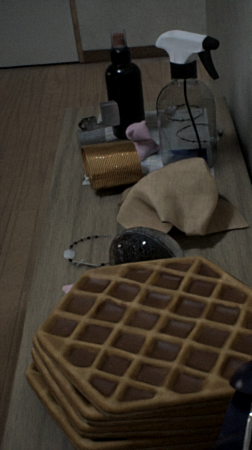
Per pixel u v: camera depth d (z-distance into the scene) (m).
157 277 0.620
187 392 0.516
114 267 0.629
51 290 0.752
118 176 0.887
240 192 0.890
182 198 0.790
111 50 0.974
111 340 0.557
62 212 0.885
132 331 0.566
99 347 0.552
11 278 1.764
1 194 2.129
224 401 0.512
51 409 0.567
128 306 0.589
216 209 0.836
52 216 0.879
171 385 0.520
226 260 0.771
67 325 0.581
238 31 0.984
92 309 0.587
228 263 0.766
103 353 0.546
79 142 1.012
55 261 0.797
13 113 2.641
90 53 3.007
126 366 0.541
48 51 3.003
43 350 0.566
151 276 0.617
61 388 0.547
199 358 0.542
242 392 0.444
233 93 1.119
